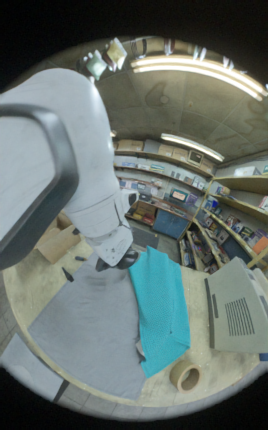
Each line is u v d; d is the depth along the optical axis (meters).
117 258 0.178
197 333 0.101
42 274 0.168
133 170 2.109
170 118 0.498
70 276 0.214
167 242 1.979
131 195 0.131
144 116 0.575
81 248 0.351
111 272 0.300
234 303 0.090
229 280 0.166
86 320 0.124
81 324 0.108
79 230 0.092
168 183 1.985
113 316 0.161
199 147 0.684
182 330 0.123
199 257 1.026
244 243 0.310
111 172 0.071
